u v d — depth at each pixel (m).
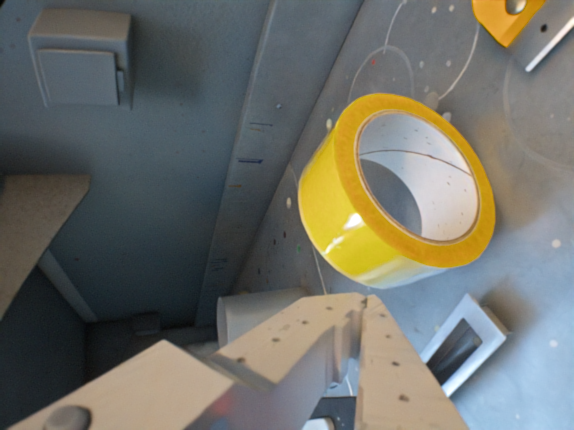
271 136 0.436
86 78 0.271
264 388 0.057
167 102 0.382
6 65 0.278
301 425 0.072
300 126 0.433
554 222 0.157
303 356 0.067
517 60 0.170
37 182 0.408
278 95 0.380
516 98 0.173
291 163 0.491
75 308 0.871
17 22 0.246
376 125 0.186
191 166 0.493
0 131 0.340
